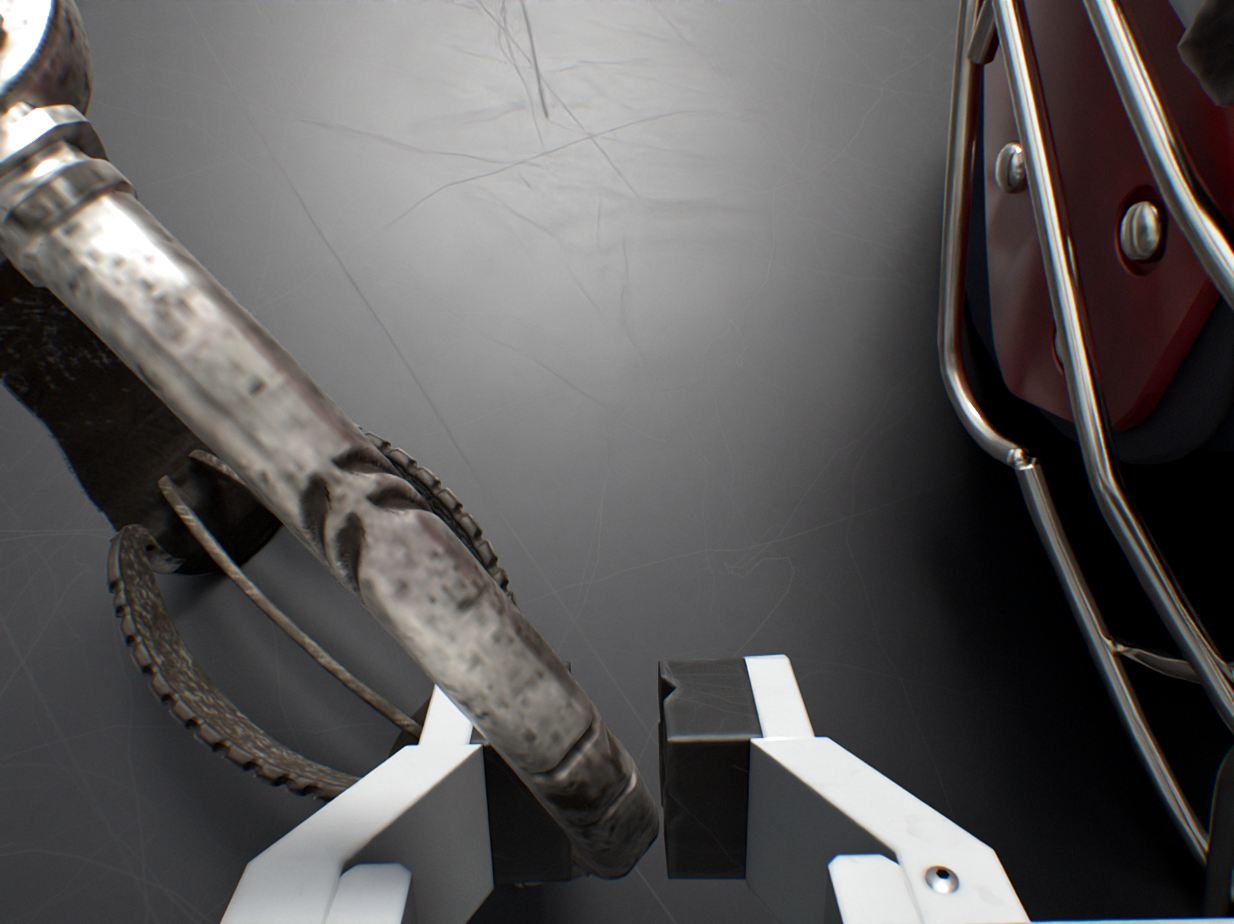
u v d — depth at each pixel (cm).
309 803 18.8
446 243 24.0
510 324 23.2
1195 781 20.1
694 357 23.2
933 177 25.8
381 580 6.3
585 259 24.1
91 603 20.1
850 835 8.4
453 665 6.7
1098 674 18.9
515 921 18.3
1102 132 15.4
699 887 18.7
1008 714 20.4
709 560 21.3
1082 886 19.1
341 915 7.5
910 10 28.1
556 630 20.4
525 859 10.1
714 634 20.6
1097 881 19.2
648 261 24.2
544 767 7.4
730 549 21.4
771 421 22.7
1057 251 15.2
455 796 9.3
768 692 10.3
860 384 23.2
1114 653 18.6
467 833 9.6
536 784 7.7
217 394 5.8
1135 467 22.8
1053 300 15.3
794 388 23.0
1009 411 23.2
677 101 26.2
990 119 19.8
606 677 20.1
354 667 19.9
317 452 6.0
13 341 16.5
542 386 22.6
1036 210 15.4
